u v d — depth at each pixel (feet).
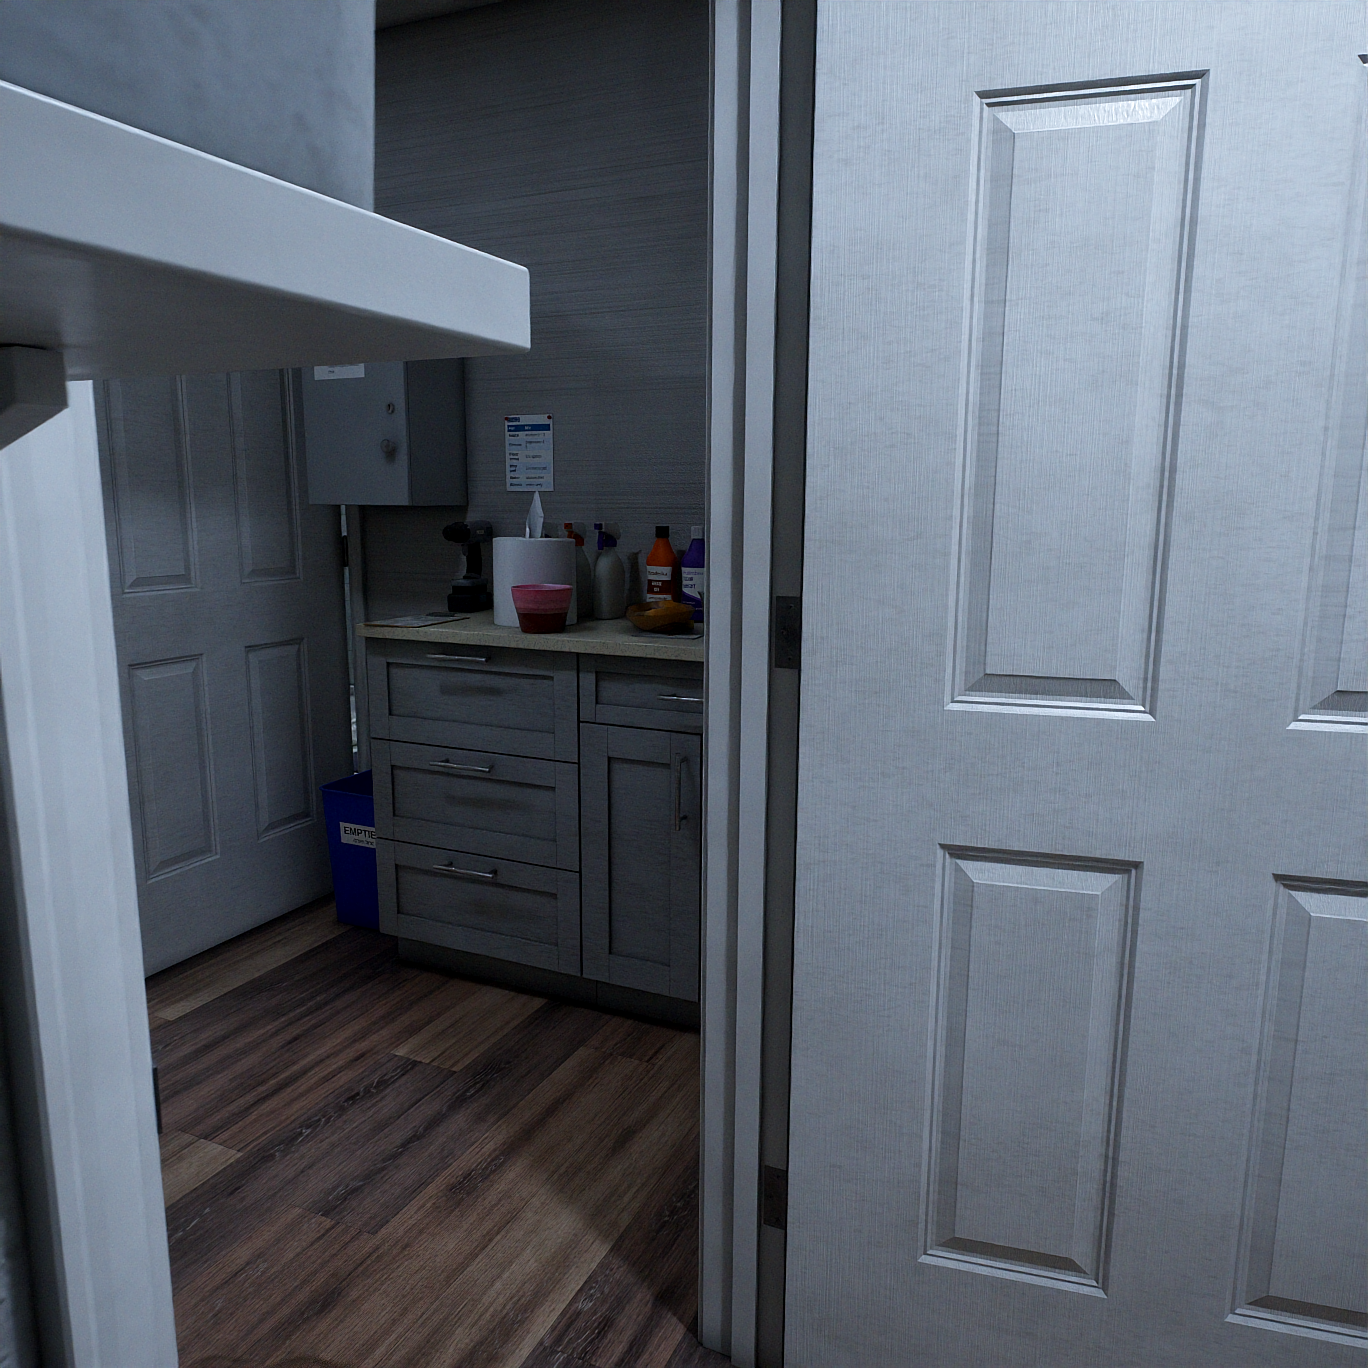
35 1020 1.362
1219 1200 4.013
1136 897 3.923
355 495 9.170
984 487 3.838
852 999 4.284
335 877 9.824
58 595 1.353
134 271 0.483
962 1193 4.294
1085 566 3.777
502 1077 7.295
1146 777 3.835
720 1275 4.882
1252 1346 4.070
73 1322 1.442
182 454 8.639
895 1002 4.236
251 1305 5.227
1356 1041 3.790
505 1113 6.869
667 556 8.580
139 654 8.393
